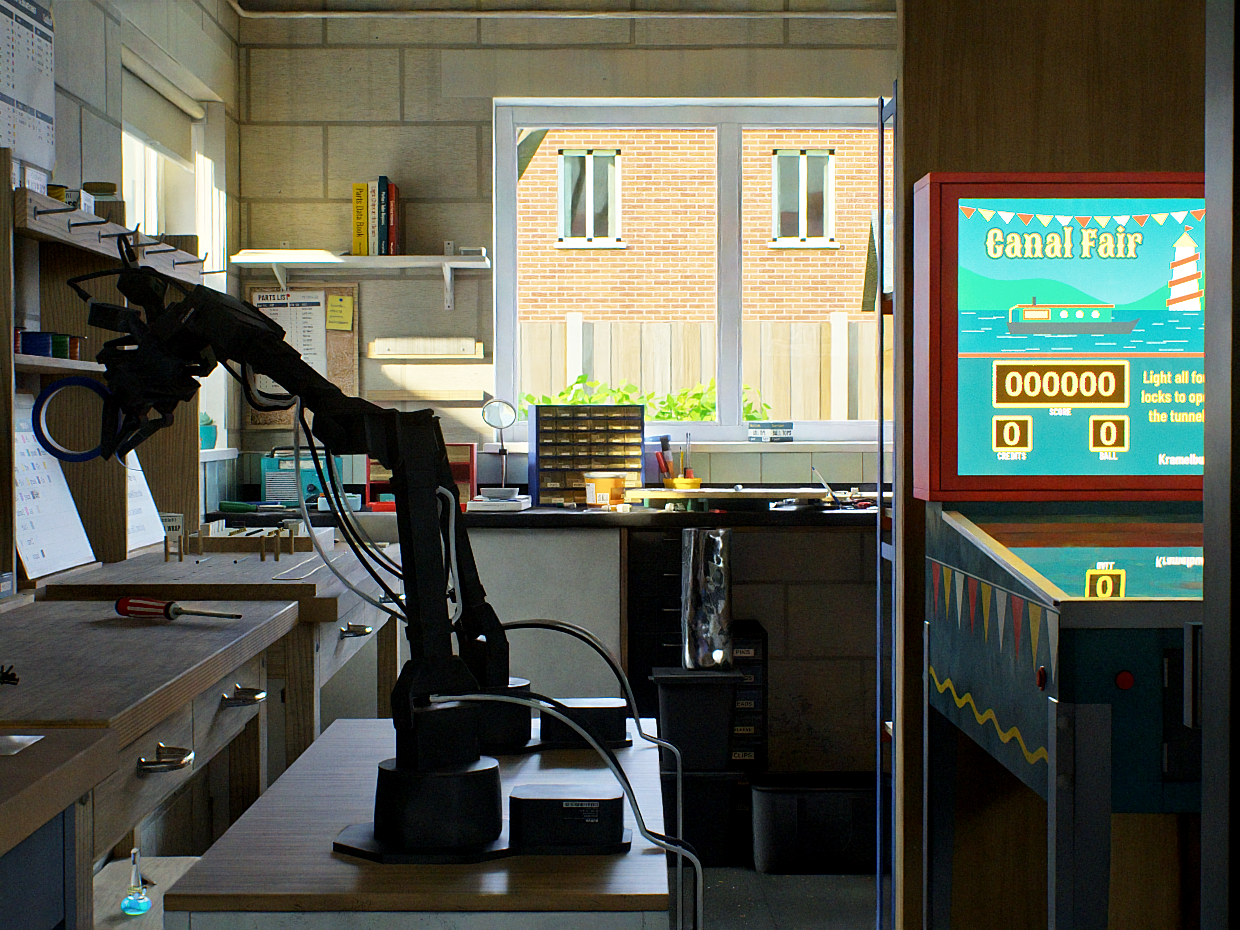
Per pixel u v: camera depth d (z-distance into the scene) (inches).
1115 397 141.48
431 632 84.51
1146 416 141.53
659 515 220.59
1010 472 141.50
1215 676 66.05
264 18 242.06
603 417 235.82
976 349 141.24
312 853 83.06
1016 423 141.44
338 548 167.45
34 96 152.62
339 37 242.22
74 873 69.37
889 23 243.14
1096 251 141.18
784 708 245.12
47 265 150.86
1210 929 66.64
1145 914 154.10
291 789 97.37
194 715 96.72
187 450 179.55
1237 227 64.11
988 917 153.93
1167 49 152.41
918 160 152.36
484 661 109.24
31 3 151.86
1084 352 141.35
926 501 147.36
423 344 242.49
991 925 153.95
